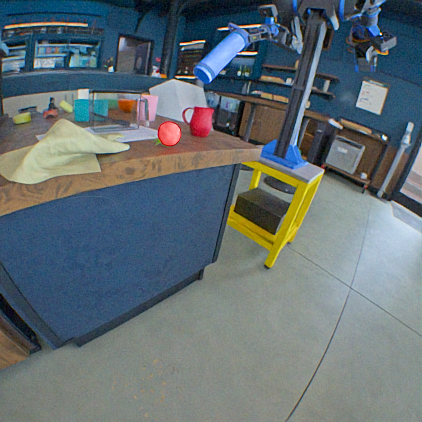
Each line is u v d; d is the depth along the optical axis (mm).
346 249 1180
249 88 3499
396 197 2613
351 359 549
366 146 2610
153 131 492
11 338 250
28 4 1416
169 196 419
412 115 1952
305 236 1221
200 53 4177
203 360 515
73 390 336
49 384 317
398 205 2580
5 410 179
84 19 2516
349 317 719
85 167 235
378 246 1299
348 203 1974
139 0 2904
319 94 2853
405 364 500
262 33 523
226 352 550
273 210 887
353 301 802
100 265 363
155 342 533
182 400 403
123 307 480
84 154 272
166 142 362
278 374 502
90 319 404
